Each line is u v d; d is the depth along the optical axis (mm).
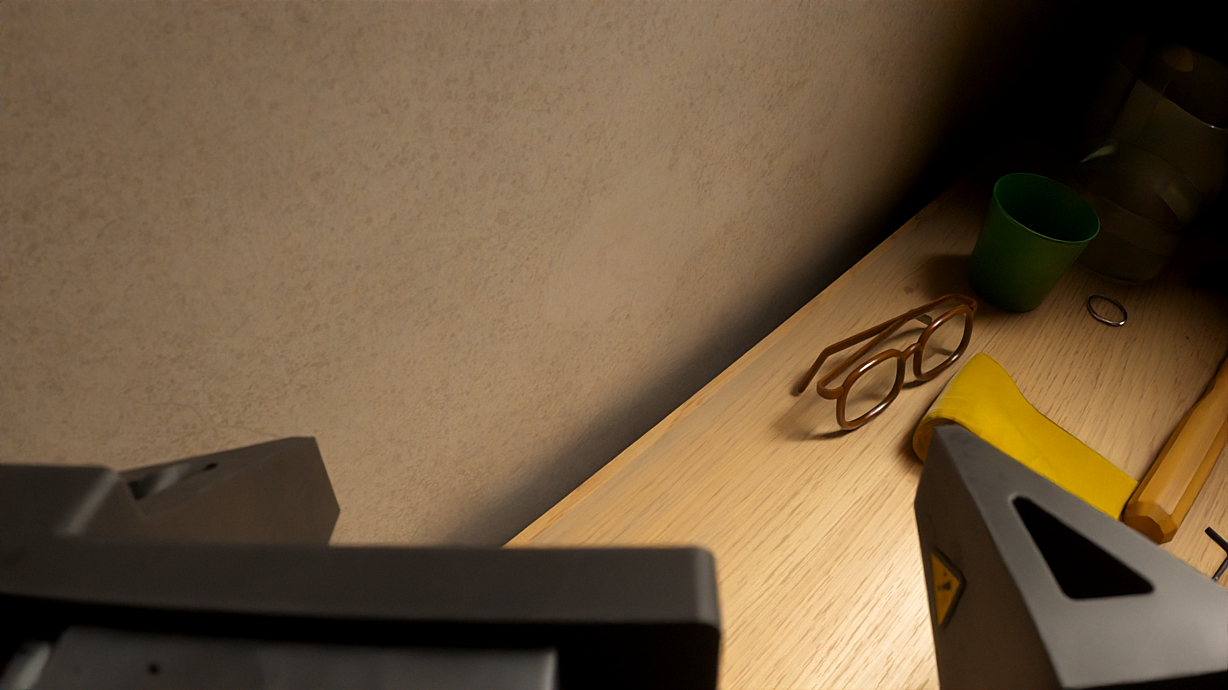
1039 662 75
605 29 241
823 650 337
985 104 605
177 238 176
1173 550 374
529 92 234
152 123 155
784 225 440
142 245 170
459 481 342
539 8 216
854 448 413
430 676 51
